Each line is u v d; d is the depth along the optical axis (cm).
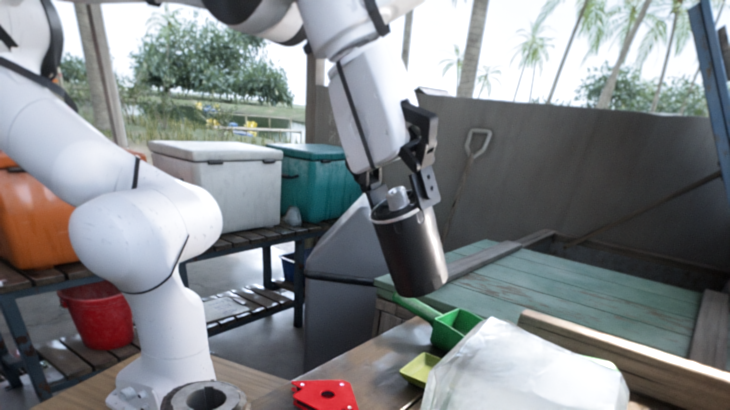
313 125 279.5
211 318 205.4
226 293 234.1
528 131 206.5
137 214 54.1
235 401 43.6
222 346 224.5
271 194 205.4
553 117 198.1
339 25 41.1
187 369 71.8
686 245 187.3
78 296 173.9
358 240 138.7
